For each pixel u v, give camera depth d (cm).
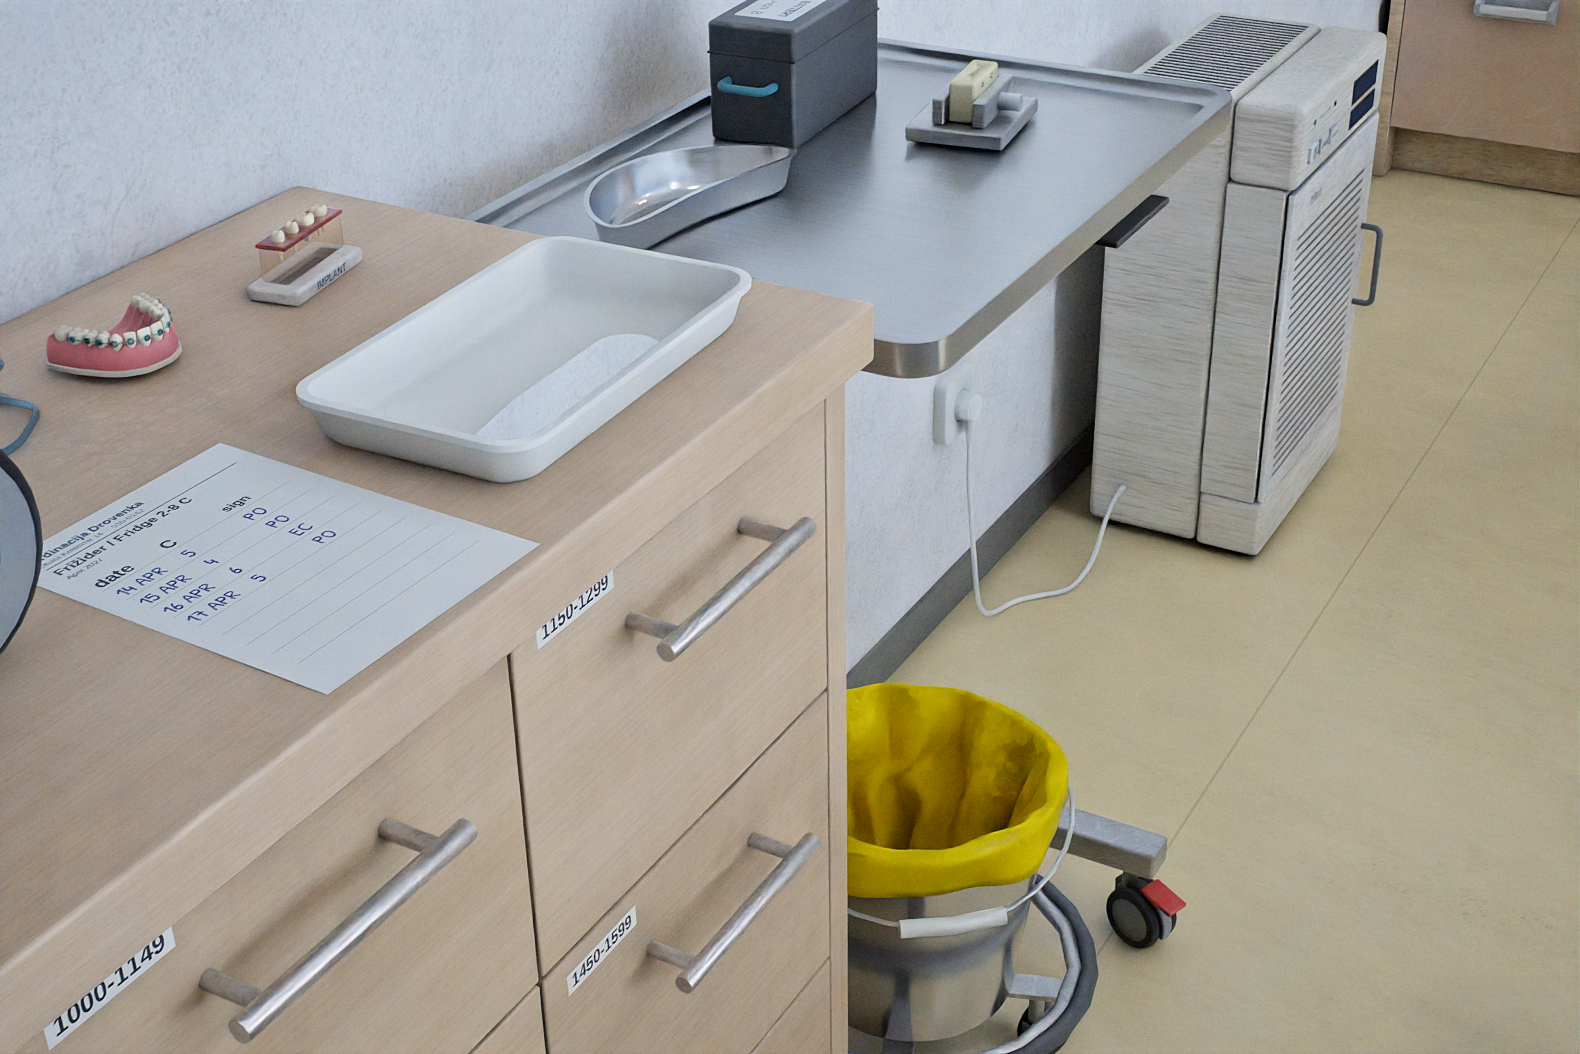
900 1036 188.6
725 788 126.8
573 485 105.5
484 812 103.8
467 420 111.6
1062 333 282.9
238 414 113.3
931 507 256.9
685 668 118.8
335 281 129.2
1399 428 311.4
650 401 113.7
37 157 124.5
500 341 120.4
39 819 82.2
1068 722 247.1
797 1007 144.6
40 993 76.6
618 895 118.0
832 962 148.2
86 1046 82.4
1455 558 278.2
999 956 186.5
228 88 136.8
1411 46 389.8
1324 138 256.1
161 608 95.8
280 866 90.5
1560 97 380.5
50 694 89.9
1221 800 233.4
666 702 117.7
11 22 120.6
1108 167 161.6
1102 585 273.9
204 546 100.7
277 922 91.3
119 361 116.1
